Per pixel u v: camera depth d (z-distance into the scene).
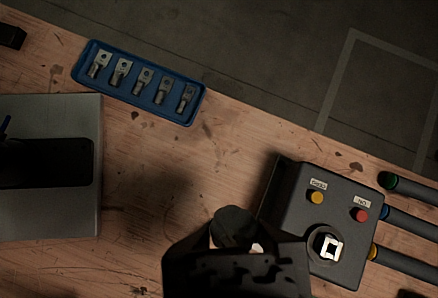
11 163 0.293
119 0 1.326
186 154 0.380
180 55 1.302
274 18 1.364
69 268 0.348
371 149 1.290
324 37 1.365
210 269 0.154
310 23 1.372
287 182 0.335
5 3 1.287
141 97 0.385
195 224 0.367
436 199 0.365
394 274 0.373
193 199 0.371
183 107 0.377
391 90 1.344
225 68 1.306
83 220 0.344
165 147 0.380
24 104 0.362
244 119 0.393
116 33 1.299
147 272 0.353
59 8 1.300
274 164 0.386
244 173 0.381
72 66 0.389
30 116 0.360
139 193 0.368
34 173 0.331
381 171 0.394
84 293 0.345
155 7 1.332
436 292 0.373
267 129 0.393
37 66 0.386
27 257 0.347
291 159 0.381
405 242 0.381
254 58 1.324
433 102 1.346
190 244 0.183
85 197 0.348
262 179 0.382
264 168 0.384
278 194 0.354
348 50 1.361
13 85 0.380
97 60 0.386
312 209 0.305
